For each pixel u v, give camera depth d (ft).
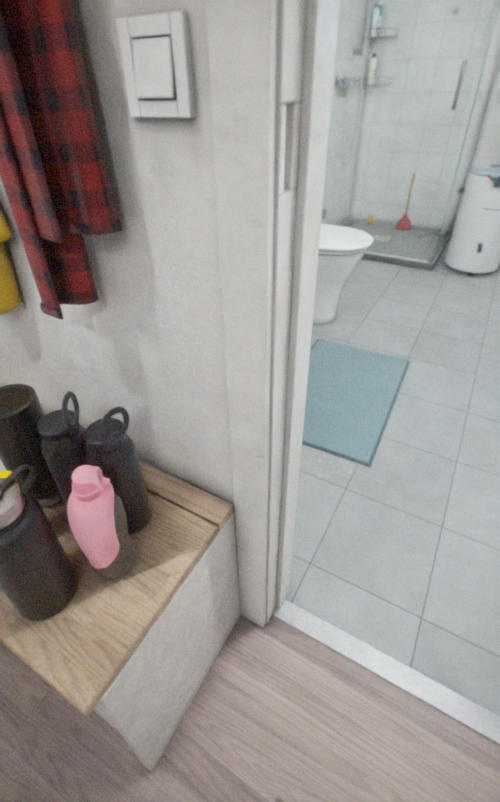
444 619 3.342
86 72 1.507
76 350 2.578
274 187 1.386
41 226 1.624
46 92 1.419
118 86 1.473
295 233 1.591
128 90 1.426
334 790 2.551
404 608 3.418
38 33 1.320
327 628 3.297
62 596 1.988
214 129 1.335
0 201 2.169
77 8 1.393
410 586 3.565
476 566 3.697
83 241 1.854
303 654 3.162
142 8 1.287
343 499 4.319
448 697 2.912
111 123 1.570
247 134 1.290
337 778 2.594
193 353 2.039
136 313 2.096
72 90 1.381
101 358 2.482
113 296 2.116
